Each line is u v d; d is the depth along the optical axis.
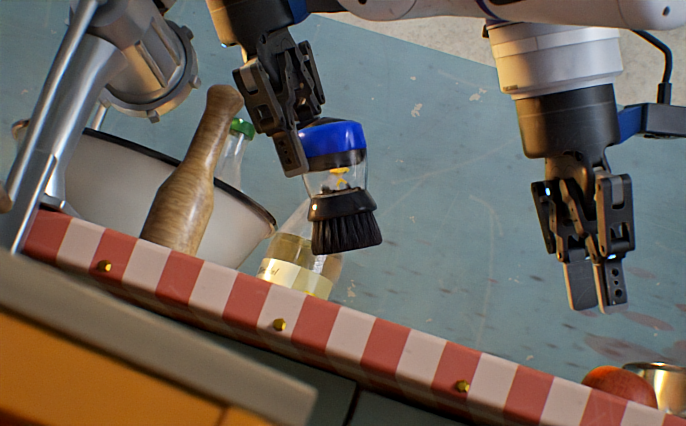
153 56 1.342
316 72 1.637
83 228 1.262
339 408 1.281
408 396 1.275
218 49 2.197
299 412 0.600
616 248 1.342
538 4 1.204
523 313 2.062
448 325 2.069
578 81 1.348
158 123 2.180
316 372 1.290
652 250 2.063
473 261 2.086
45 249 1.261
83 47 1.291
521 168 2.109
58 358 0.556
